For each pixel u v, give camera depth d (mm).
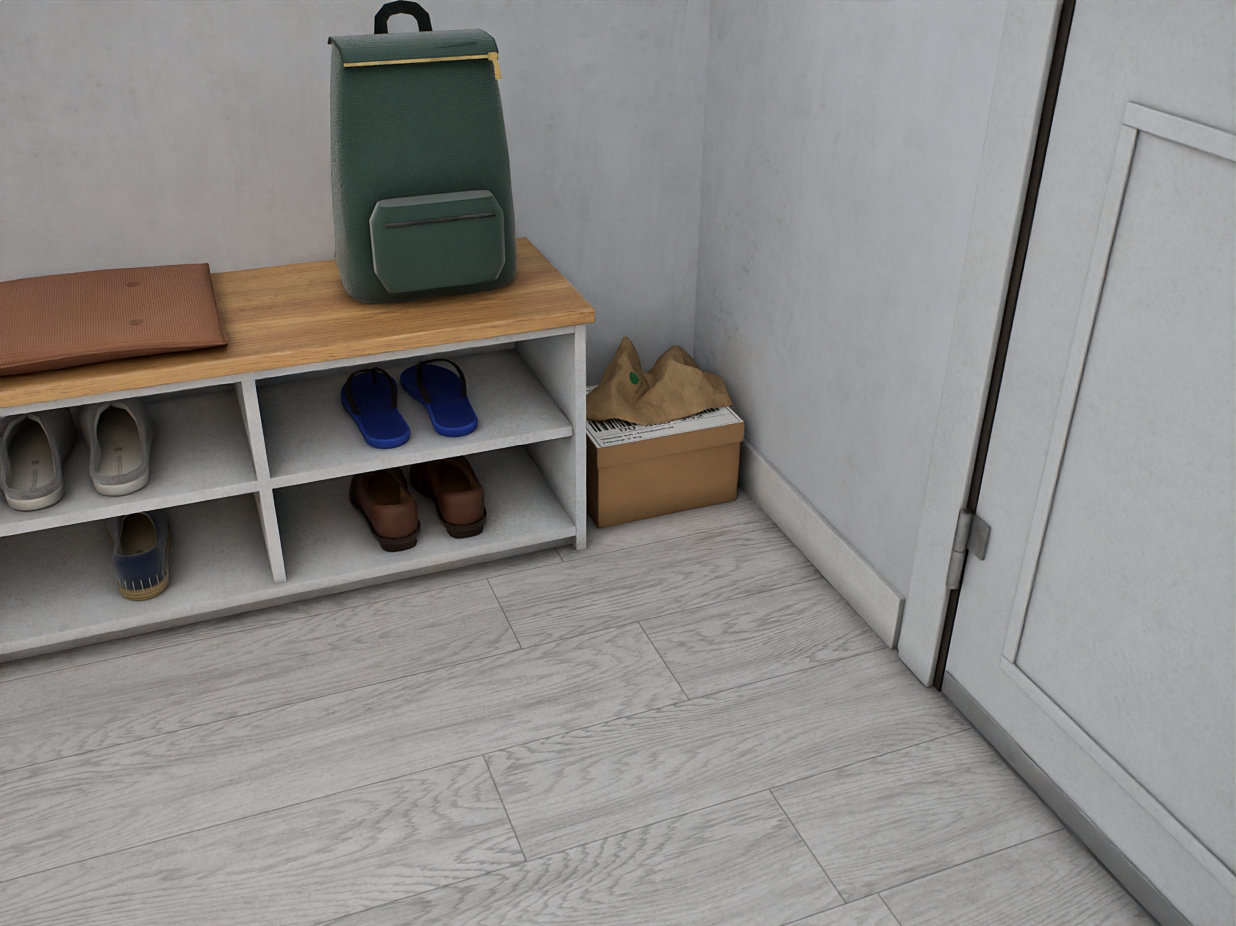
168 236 1823
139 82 1706
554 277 1864
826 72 1675
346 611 1826
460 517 1900
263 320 1699
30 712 1619
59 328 1566
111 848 1415
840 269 1732
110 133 1724
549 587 1888
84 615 1730
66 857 1402
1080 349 1289
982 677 1579
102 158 1736
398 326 1687
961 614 1599
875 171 1603
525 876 1388
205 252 1856
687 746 1580
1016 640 1487
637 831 1450
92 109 1700
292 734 1589
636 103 2008
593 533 2026
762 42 1831
